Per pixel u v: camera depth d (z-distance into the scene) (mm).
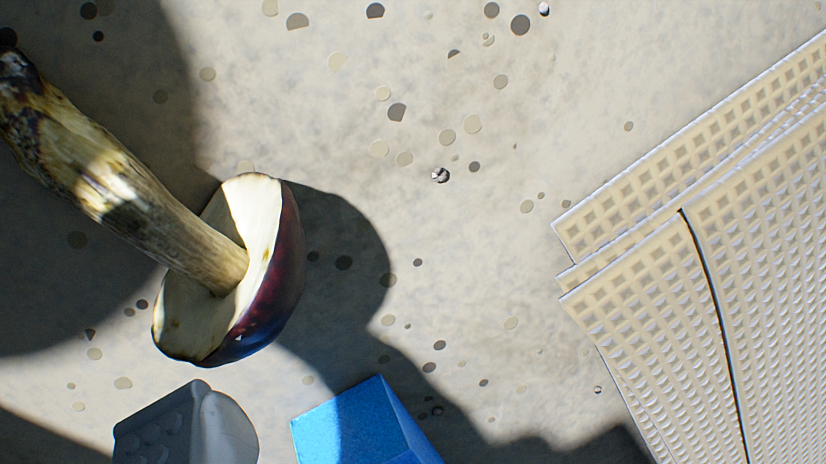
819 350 174
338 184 126
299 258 99
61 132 90
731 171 130
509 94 127
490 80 125
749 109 141
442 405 164
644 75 135
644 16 128
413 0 113
